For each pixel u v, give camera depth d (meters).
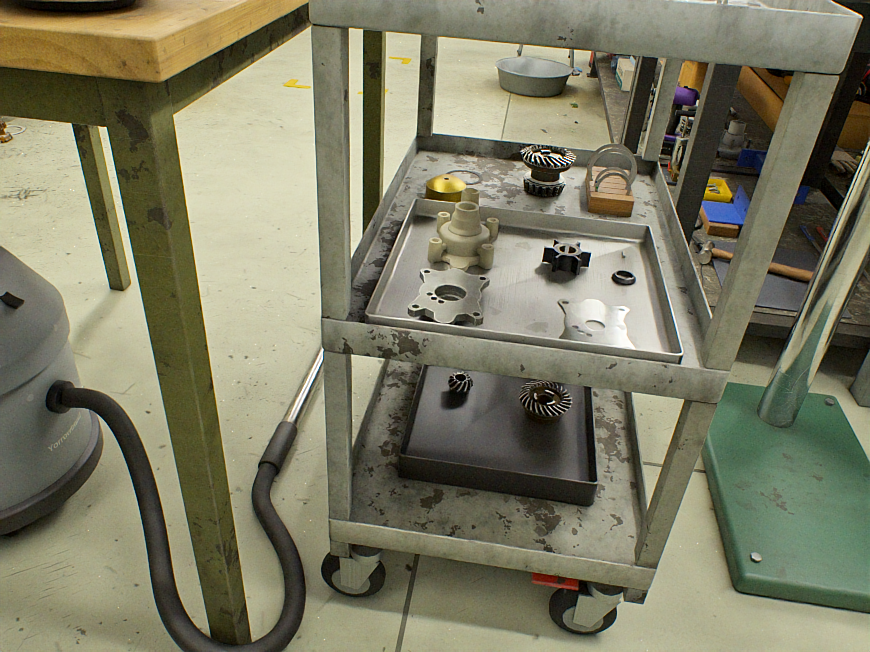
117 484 1.253
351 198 2.350
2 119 2.773
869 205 1.159
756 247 0.661
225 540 0.847
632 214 1.148
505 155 1.328
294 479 1.289
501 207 1.139
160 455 1.318
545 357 0.762
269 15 0.690
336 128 0.655
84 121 0.565
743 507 1.240
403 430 1.167
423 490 1.059
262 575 1.115
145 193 0.588
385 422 1.181
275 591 1.093
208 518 0.813
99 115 0.560
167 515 1.202
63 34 0.493
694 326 0.874
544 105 3.405
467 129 3.029
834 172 2.422
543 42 0.587
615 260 1.002
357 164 2.610
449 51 4.238
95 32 0.490
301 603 1.041
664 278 0.911
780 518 1.224
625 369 0.756
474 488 1.064
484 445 1.145
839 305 1.263
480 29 0.588
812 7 0.644
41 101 0.560
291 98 3.245
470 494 1.058
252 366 1.560
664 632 1.076
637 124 2.283
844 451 1.380
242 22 0.629
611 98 3.066
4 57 0.509
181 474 0.777
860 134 2.791
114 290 1.785
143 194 0.589
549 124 3.160
